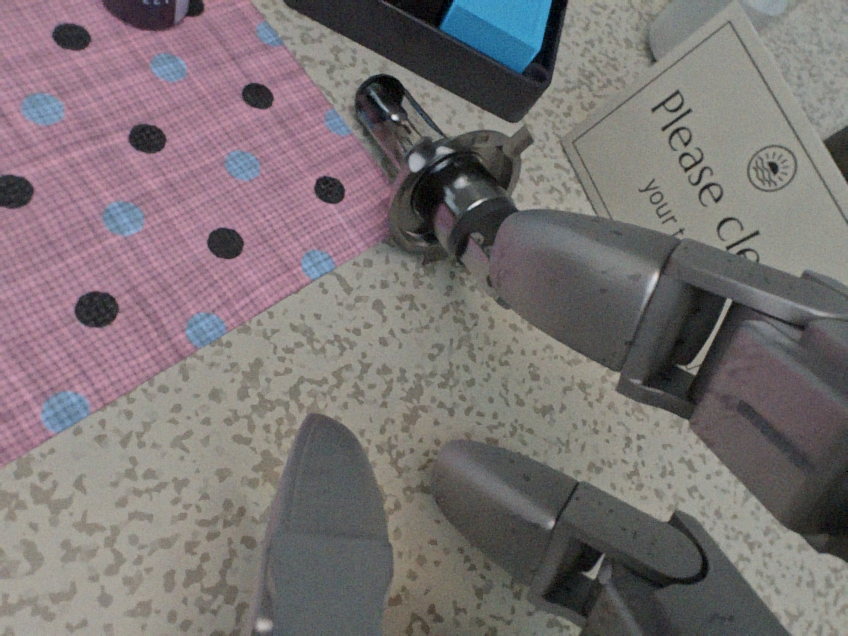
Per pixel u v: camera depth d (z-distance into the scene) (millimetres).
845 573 218
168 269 162
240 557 147
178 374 156
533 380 196
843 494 78
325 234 184
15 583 129
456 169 166
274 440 159
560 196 228
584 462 193
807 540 85
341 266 184
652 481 200
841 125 324
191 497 147
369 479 88
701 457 211
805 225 185
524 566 133
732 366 91
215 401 157
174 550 142
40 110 164
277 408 162
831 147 243
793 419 81
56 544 134
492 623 164
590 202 233
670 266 98
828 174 179
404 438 173
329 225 185
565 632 171
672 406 107
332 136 197
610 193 226
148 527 142
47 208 156
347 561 71
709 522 203
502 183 187
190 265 165
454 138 158
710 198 202
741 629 110
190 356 158
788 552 212
